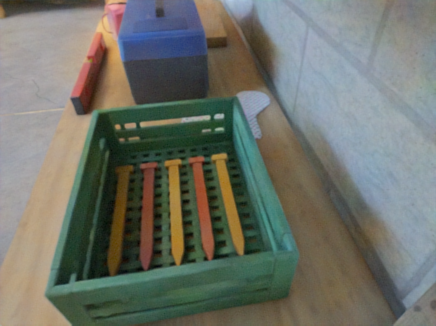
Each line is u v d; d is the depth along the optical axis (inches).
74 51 64.44
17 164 38.55
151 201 20.85
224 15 52.35
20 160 39.10
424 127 13.36
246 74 36.35
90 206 18.35
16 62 61.17
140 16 30.91
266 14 33.70
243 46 42.45
